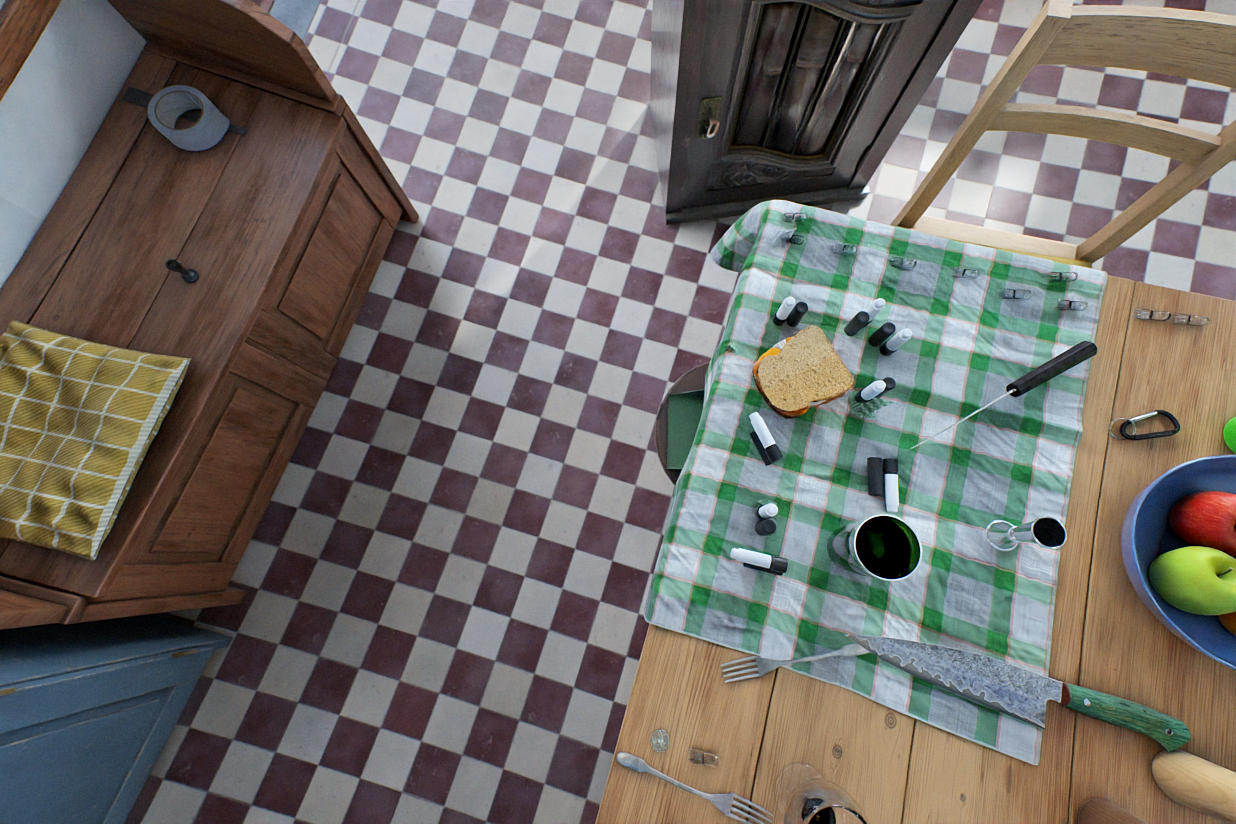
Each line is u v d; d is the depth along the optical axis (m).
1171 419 0.909
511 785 1.491
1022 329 0.947
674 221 1.822
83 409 1.164
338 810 1.487
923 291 0.964
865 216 1.834
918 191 1.253
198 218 1.334
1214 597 0.779
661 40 1.518
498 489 1.653
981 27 1.970
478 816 1.478
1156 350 0.939
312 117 1.388
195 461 1.321
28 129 1.273
